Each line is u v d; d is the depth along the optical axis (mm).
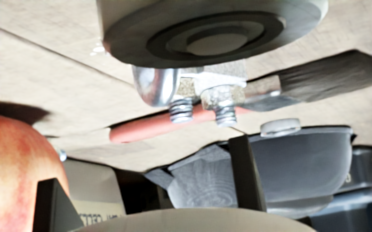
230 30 102
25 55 306
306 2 97
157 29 99
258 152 590
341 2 302
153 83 199
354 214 785
